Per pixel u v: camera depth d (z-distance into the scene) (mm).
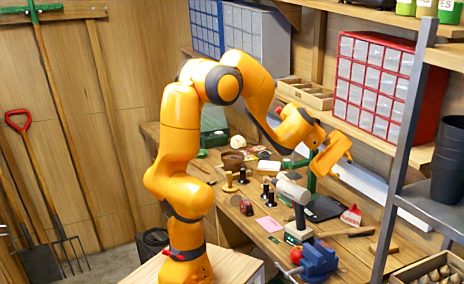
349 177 1929
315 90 1800
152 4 2360
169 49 2551
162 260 1502
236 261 1526
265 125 1350
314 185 1991
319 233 1686
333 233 1697
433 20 896
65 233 2808
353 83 1475
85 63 2330
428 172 1431
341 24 1698
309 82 1876
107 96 2461
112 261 2950
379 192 1795
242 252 2258
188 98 1081
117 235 3043
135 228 3093
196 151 1169
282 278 2103
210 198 1191
